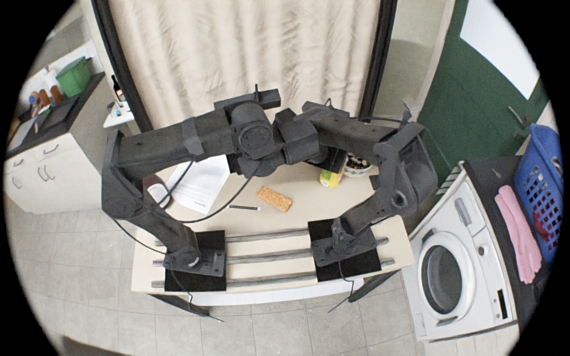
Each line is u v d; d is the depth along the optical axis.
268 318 1.281
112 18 0.482
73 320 1.127
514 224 0.560
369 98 0.853
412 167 0.364
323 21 0.643
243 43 0.694
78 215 1.642
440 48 1.339
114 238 1.541
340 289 1.153
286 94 0.874
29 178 1.140
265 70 0.793
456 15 1.036
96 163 1.261
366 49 0.727
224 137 0.343
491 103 1.020
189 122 0.347
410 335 1.163
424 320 1.074
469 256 0.762
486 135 1.137
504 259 0.543
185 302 0.976
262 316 1.287
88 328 1.121
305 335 1.219
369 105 0.892
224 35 0.654
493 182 0.677
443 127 1.586
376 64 0.731
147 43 0.615
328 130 0.445
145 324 1.212
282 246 0.739
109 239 1.534
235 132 0.346
